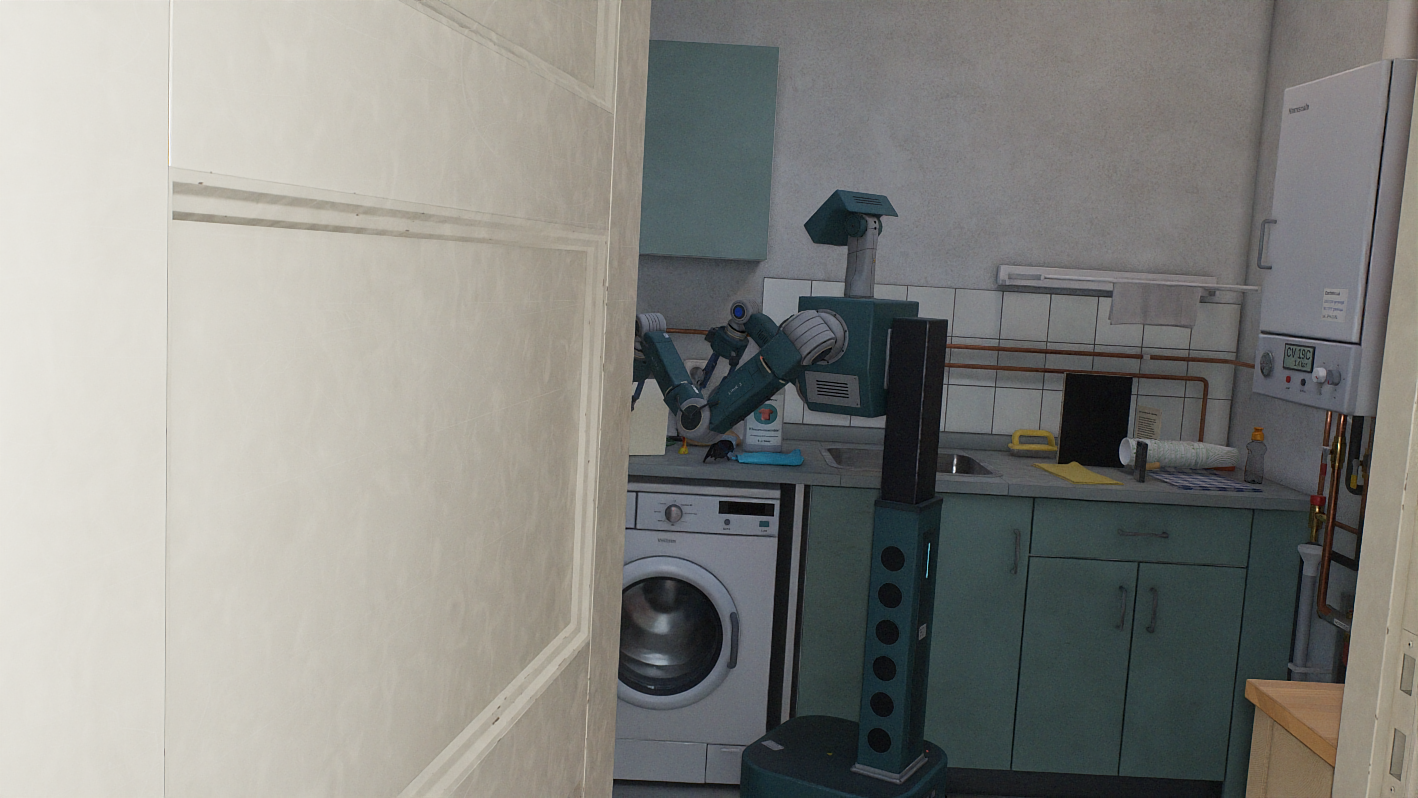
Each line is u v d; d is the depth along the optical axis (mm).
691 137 3432
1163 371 3838
